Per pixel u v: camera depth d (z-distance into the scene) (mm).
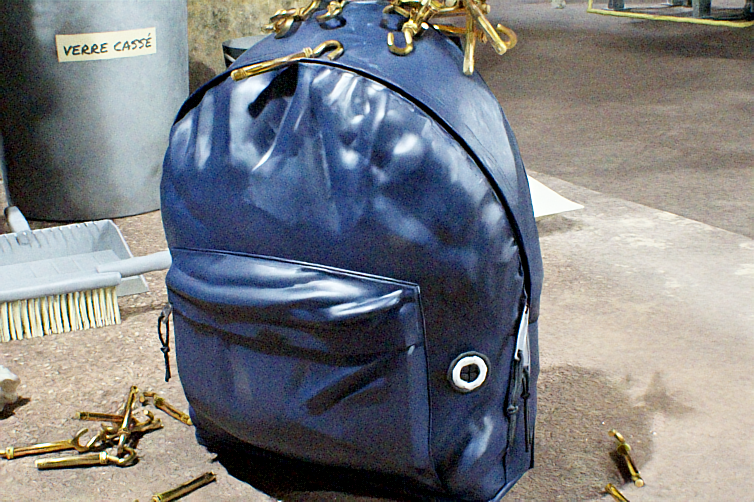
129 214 1856
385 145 817
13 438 1081
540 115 3093
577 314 1350
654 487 946
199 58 2296
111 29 1753
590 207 1820
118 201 1841
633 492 939
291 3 2361
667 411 1086
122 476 999
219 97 894
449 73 871
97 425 1103
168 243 976
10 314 1331
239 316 871
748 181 2296
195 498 956
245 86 874
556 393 1135
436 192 815
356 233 830
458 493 909
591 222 1735
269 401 881
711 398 1110
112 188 1831
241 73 852
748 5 5158
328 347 845
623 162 2503
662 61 4034
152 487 978
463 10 897
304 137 844
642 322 1317
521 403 918
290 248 855
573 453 1010
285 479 983
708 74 3697
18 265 1610
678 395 1120
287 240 854
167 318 951
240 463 1015
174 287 918
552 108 3190
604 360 1211
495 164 849
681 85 3500
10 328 1346
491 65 4086
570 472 976
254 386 885
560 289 1440
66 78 1758
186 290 902
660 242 1621
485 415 893
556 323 1324
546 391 1140
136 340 1320
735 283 1436
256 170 863
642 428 1053
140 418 1115
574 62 4086
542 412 1094
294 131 844
